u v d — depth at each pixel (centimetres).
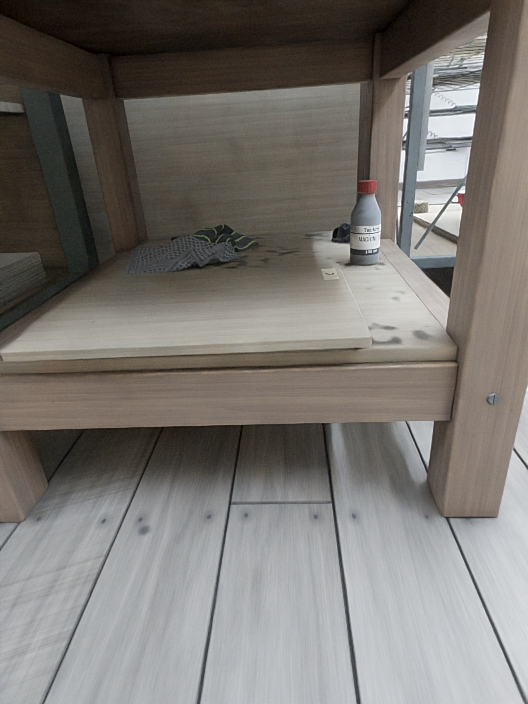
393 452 68.8
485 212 41.1
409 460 66.9
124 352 47.6
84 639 45.7
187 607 48.0
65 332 52.2
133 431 77.9
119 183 103.5
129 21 70.6
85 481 67.0
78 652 44.6
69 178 103.2
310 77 93.8
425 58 68.8
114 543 56.2
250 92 106.3
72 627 46.9
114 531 58.0
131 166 105.4
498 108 38.3
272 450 70.8
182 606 48.1
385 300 62.7
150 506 61.5
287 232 120.2
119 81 95.7
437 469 57.6
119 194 104.6
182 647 44.3
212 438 74.6
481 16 44.5
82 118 110.4
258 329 49.7
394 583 49.1
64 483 66.9
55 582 51.8
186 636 45.2
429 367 48.8
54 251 115.3
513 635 43.7
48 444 76.0
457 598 47.2
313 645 43.7
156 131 110.8
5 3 59.5
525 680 40.3
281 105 107.2
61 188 104.0
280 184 114.9
